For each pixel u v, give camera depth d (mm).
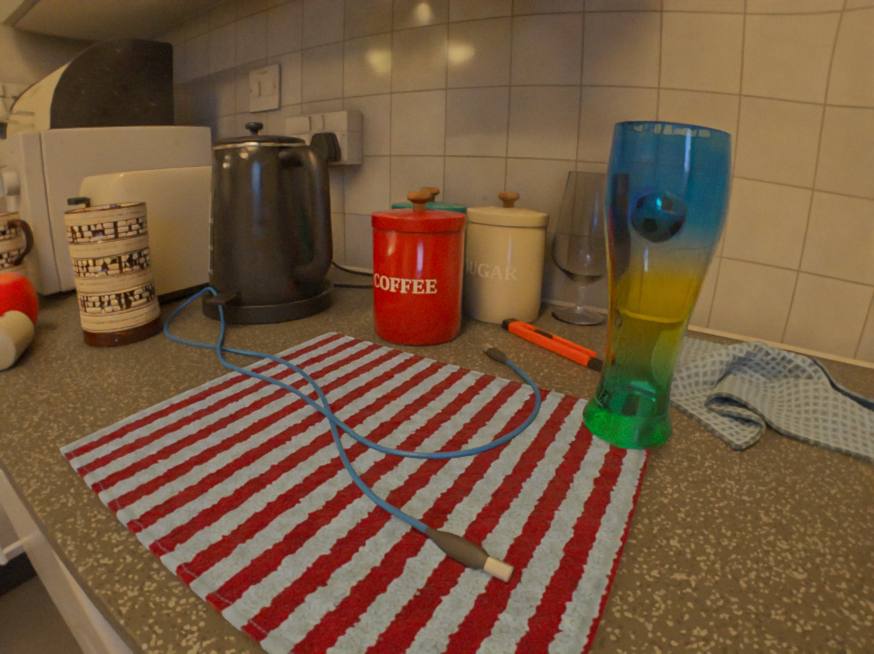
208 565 197
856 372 433
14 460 255
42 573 549
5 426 292
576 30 520
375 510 243
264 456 285
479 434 319
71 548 196
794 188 446
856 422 304
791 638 156
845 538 207
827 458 282
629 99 517
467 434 318
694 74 467
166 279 599
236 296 511
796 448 298
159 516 224
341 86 724
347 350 458
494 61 587
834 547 202
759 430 307
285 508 240
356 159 732
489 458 292
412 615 180
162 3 768
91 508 226
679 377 390
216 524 224
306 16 716
